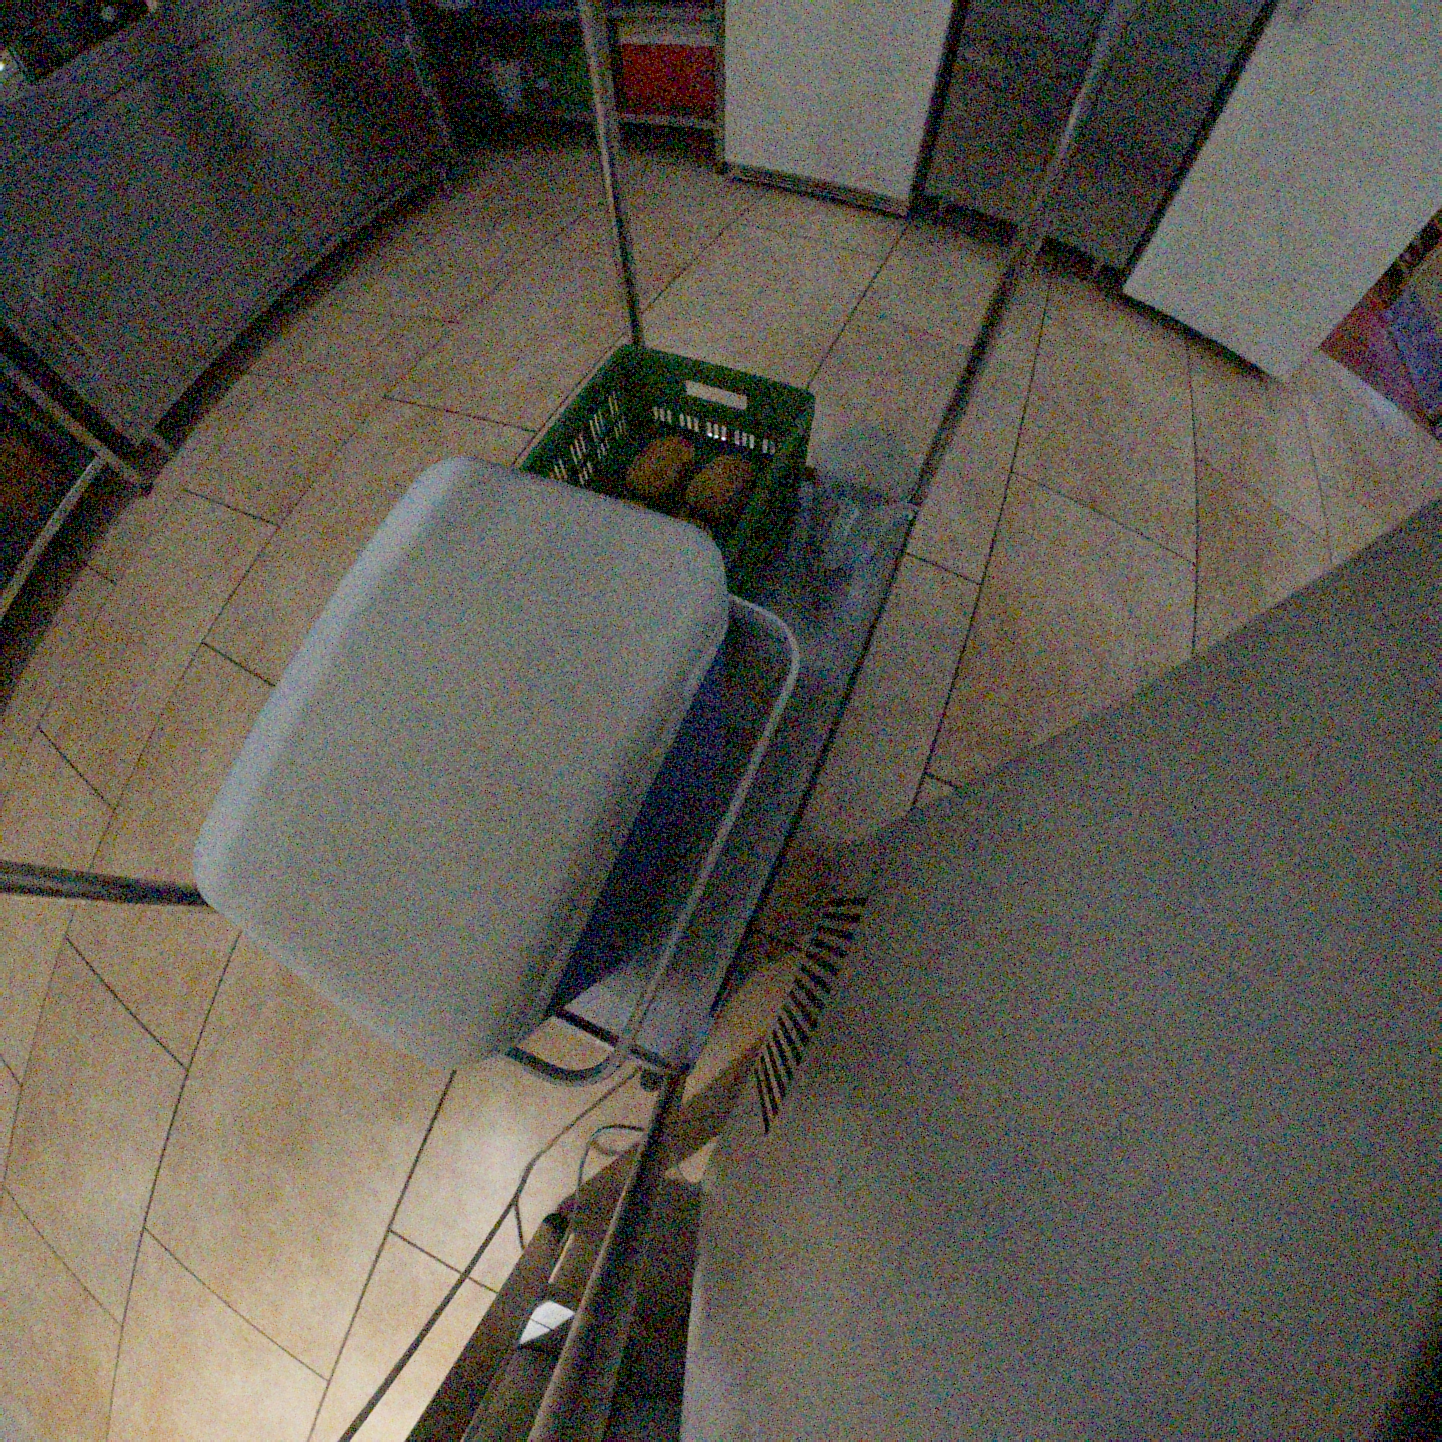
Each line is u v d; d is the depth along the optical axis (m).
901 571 0.957
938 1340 0.124
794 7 0.827
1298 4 0.361
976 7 0.696
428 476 0.359
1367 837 0.080
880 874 0.507
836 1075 0.359
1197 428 1.115
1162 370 1.177
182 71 0.518
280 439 1.075
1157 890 0.145
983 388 1.107
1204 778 0.142
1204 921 0.121
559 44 1.170
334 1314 0.588
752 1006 0.759
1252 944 0.102
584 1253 0.649
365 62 0.858
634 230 1.297
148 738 0.863
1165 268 1.070
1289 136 0.612
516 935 0.276
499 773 0.299
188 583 0.962
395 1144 0.685
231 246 0.899
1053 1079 0.151
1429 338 1.238
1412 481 1.150
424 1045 0.257
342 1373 0.552
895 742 0.869
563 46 1.155
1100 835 0.189
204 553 0.984
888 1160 0.226
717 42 1.009
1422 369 1.291
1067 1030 0.157
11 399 0.817
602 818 0.309
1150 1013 0.125
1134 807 0.174
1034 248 0.372
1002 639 0.923
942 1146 0.191
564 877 0.291
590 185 1.403
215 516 1.014
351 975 0.266
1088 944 0.168
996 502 1.009
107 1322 0.509
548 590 0.331
